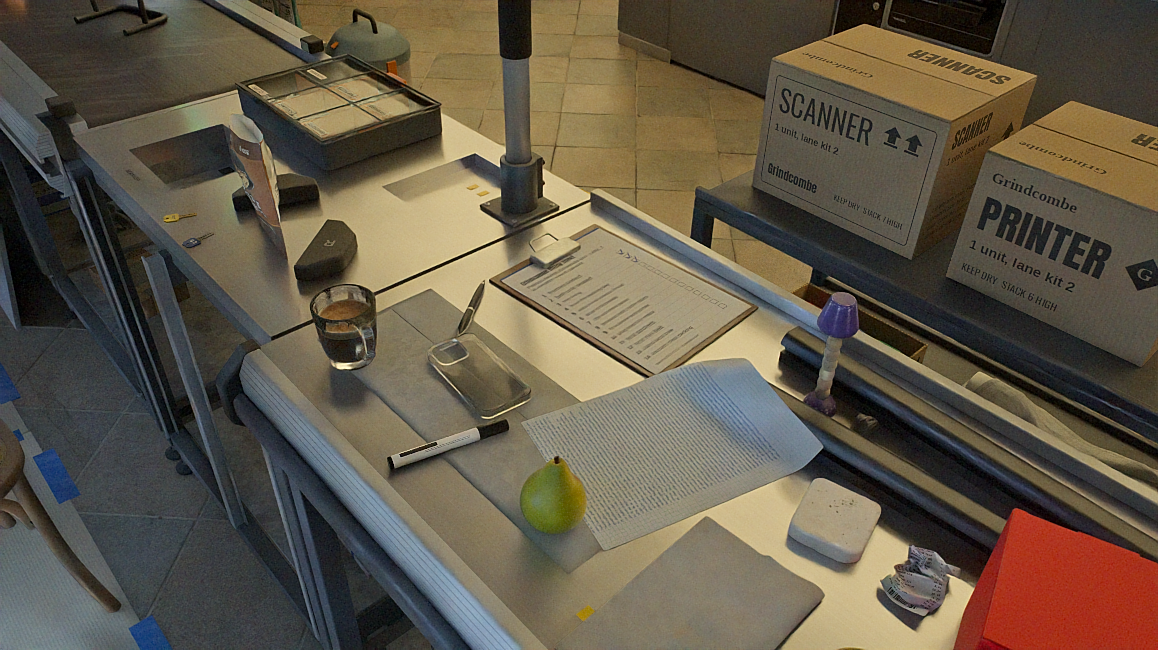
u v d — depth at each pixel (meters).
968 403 1.067
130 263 2.458
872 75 1.284
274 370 1.082
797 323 1.217
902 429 1.034
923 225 1.262
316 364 1.125
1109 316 1.108
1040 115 3.109
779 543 0.913
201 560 1.917
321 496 0.989
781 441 1.016
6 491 1.505
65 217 2.773
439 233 1.385
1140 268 1.057
